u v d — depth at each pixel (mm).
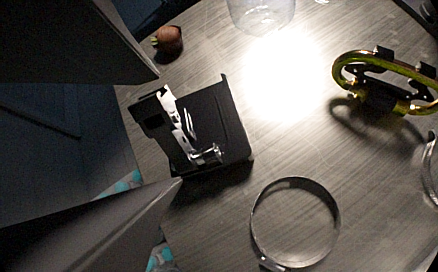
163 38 242
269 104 195
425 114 122
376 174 141
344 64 136
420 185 123
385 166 140
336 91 177
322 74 188
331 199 142
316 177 158
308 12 222
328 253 123
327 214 144
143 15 1828
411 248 109
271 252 148
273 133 183
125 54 56
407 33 169
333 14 210
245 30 241
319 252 136
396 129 146
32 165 921
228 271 152
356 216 136
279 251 146
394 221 123
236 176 180
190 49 259
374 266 116
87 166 1324
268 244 151
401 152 138
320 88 184
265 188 166
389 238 120
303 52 204
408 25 172
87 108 1564
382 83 132
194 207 181
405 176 131
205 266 159
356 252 126
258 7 251
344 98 172
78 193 1153
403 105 131
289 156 171
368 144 151
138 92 261
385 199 132
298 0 235
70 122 1399
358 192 142
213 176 187
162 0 1746
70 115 1442
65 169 1161
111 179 1209
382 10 190
